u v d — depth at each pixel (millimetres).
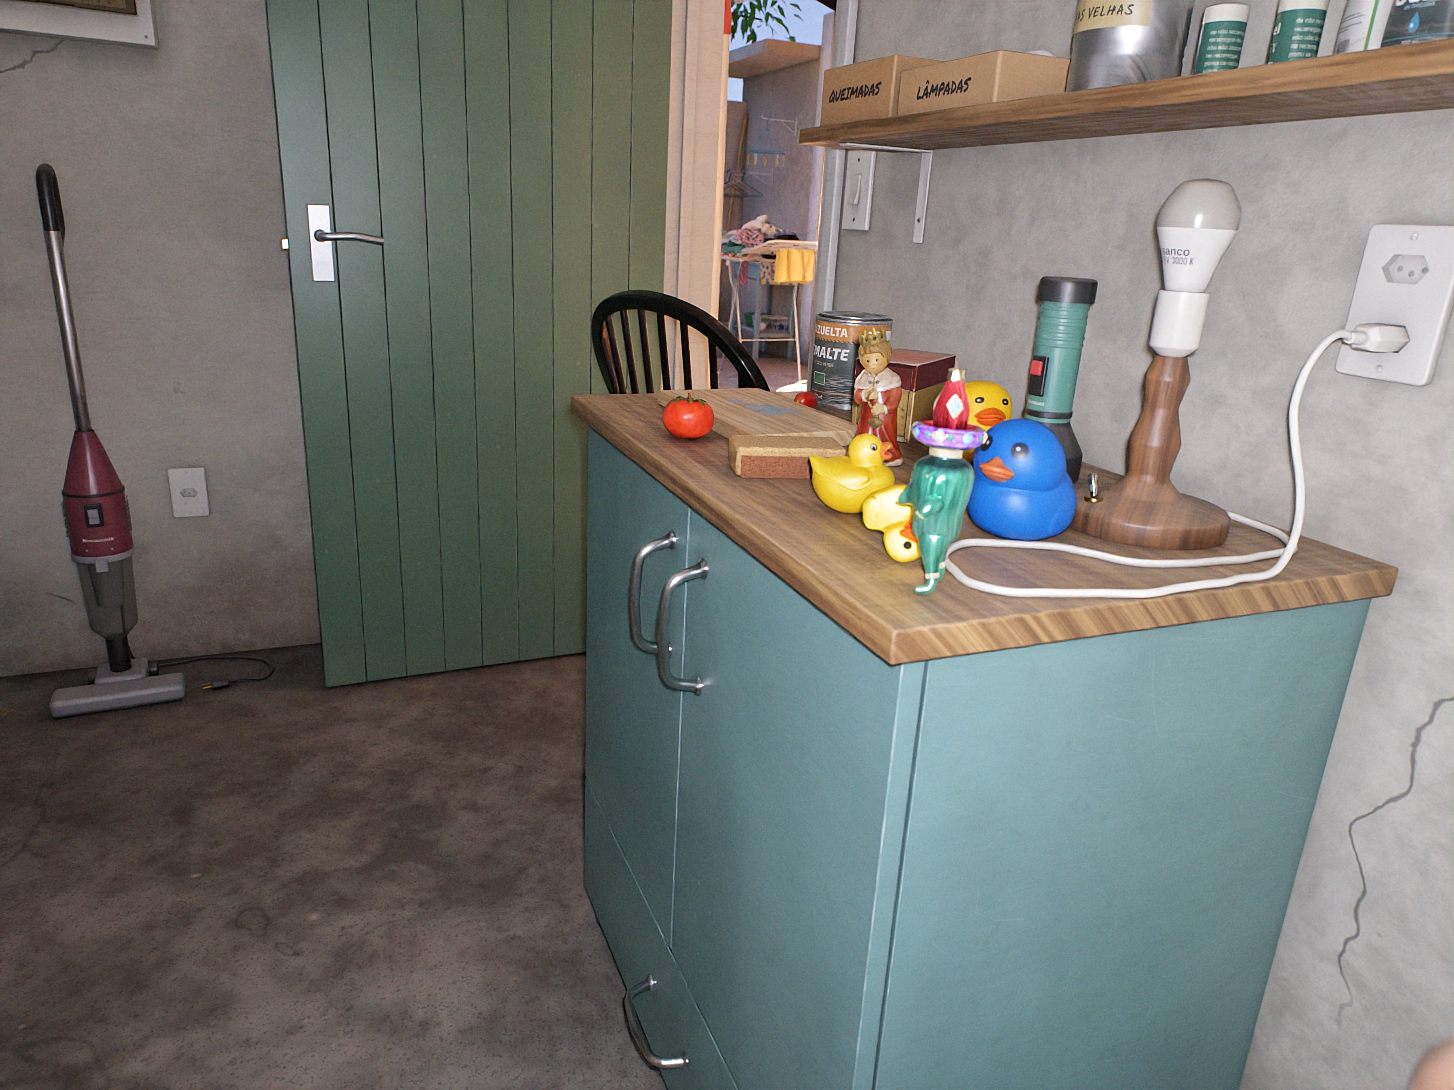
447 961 1492
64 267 1960
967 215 1262
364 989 1431
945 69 1056
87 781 1894
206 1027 1354
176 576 2349
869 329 1296
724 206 8911
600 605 1341
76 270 2090
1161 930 836
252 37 2083
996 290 1220
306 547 2444
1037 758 711
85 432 2051
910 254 1387
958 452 644
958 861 713
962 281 1281
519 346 2230
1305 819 868
